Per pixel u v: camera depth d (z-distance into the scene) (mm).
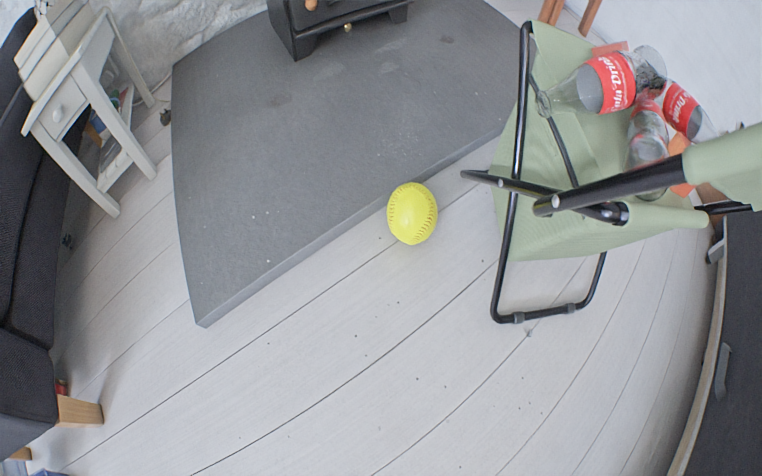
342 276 501
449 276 507
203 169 537
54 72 192
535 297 495
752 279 198
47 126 219
